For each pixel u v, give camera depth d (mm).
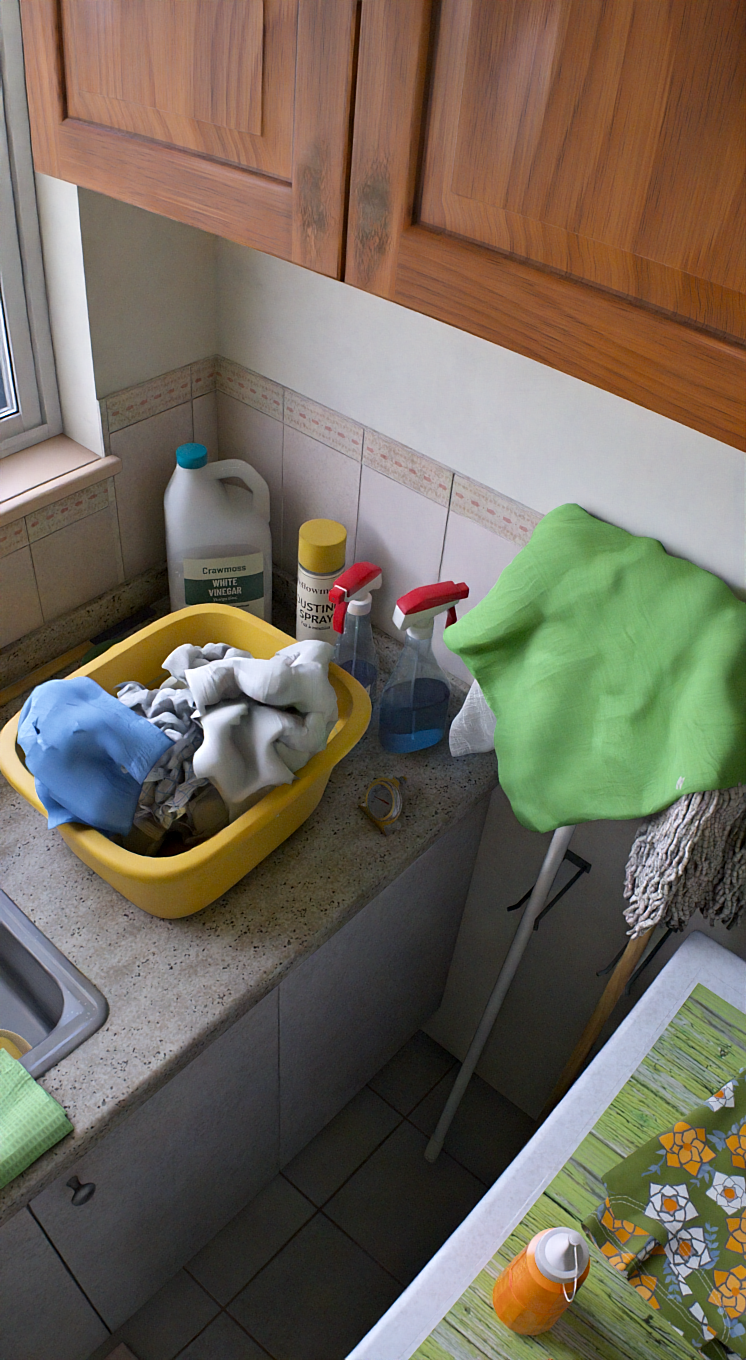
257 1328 1593
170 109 813
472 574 1294
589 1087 985
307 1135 1688
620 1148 935
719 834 1036
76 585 1444
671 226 582
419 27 621
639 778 1072
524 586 1088
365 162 708
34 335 1287
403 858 1255
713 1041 1028
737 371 600
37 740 1007
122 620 1542
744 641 974
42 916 1141
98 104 876
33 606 1397
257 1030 1248
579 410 1069
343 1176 1811
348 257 766
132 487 1433
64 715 1018
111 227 1182
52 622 1439
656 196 578
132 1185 1191
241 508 1421
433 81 645
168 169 852
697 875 1083
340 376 1290
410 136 672
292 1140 1633
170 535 1381
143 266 1252
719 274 577
